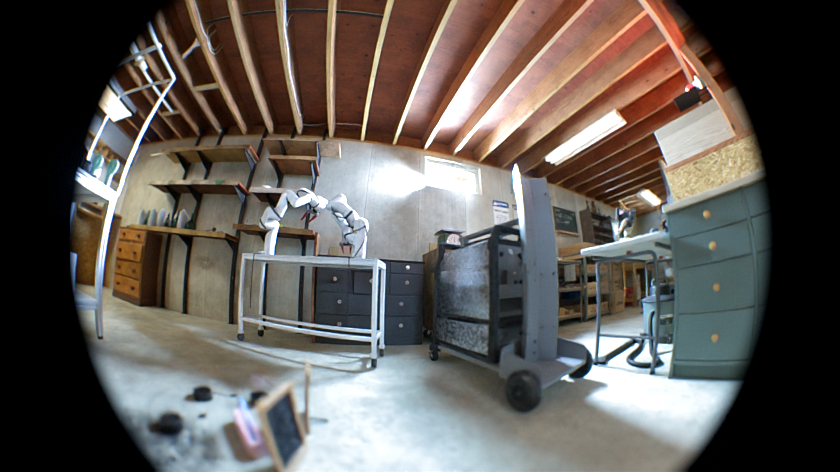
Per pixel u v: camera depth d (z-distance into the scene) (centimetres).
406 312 202.1
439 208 275.1
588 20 92.7
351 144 258.1
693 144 70.2
